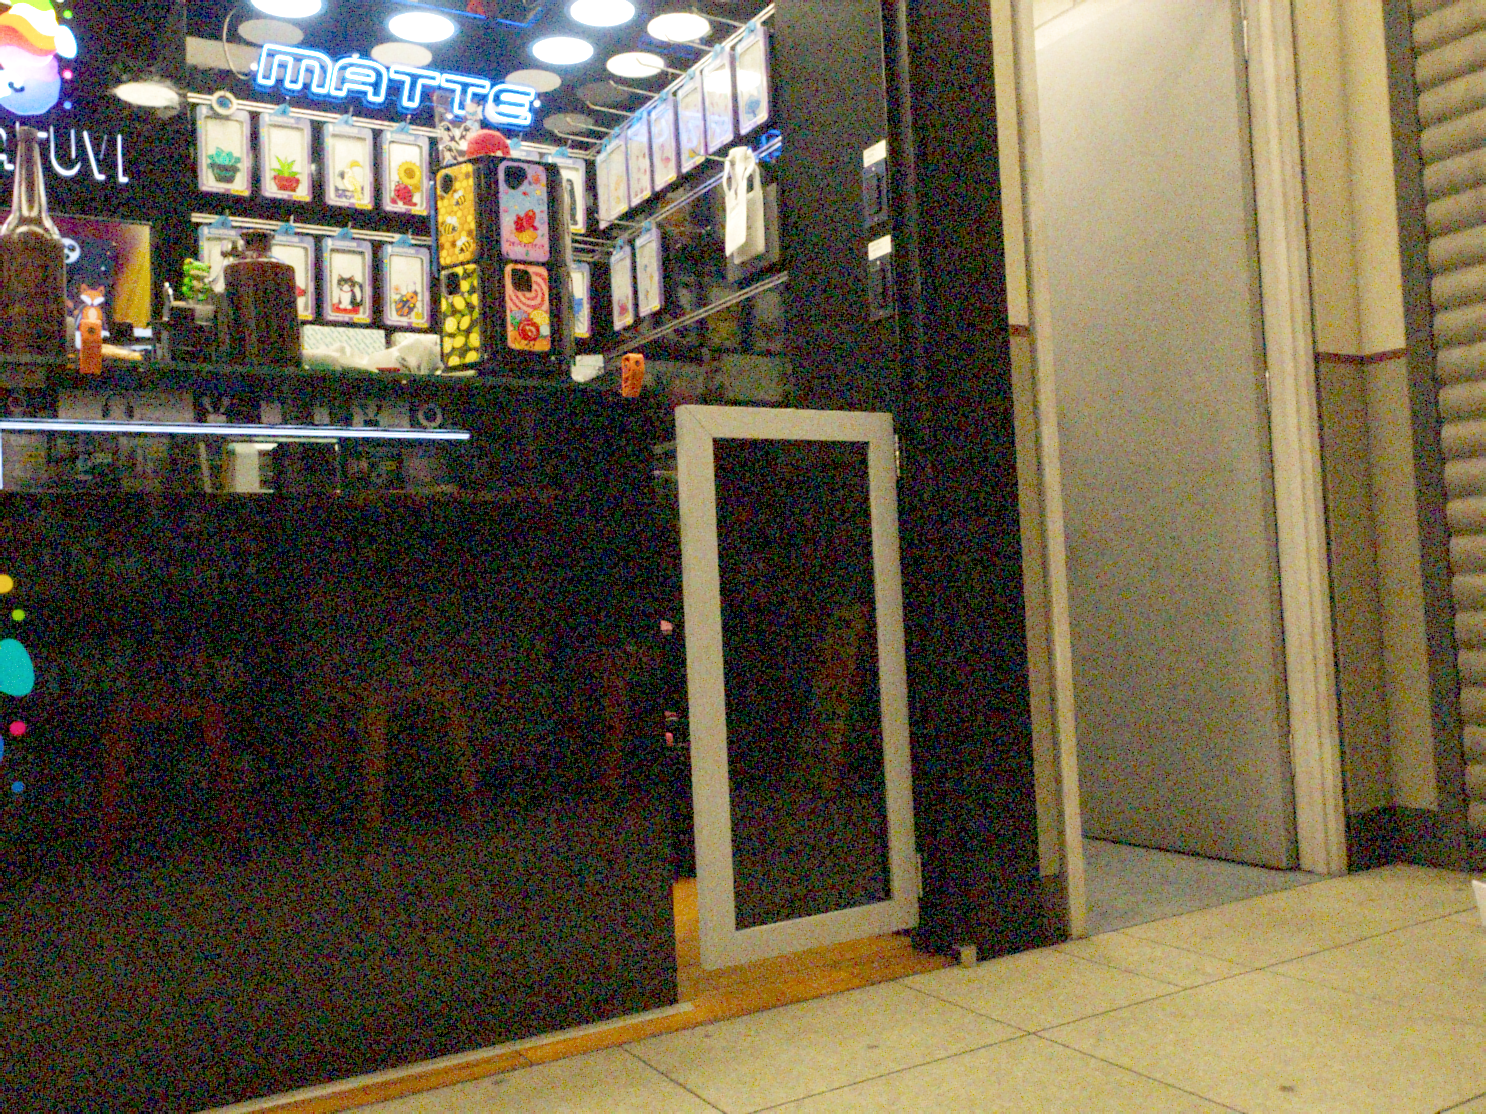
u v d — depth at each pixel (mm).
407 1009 1853
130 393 1744
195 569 1745
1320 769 2763
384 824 1852
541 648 1989
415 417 1940
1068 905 2365
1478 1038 1763
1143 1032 1849
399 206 3256
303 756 1801
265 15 3171
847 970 2227
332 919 1808
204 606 1748
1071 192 3281
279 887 1775
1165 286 3041
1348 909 2470
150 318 2728
